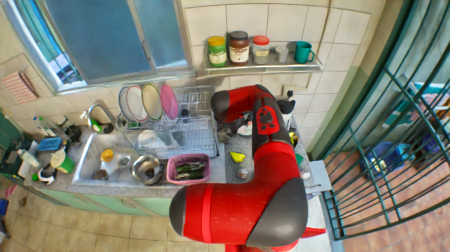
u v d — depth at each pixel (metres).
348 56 0.956
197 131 1.246
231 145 1.170
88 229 1.542
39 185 1.002
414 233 1.230
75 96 1.103
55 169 1.071
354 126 1.561
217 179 1.026
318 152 1.716
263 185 0.279
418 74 1.037
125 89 0.905
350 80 1.116
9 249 1.197
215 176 1.040
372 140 1.815
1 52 0.715
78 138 1.270
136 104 0.938
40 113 1.203
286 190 0.262
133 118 0.937
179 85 1.106
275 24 0.823
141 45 0.873
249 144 1.167
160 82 1.077
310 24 0.815
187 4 0.742
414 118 1.087
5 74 0.843
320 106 1.307
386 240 1.279
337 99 1.264
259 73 0.831
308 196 1.476
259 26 0.832
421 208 1.373
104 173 1.253
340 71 1.048
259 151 0.363
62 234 1.473
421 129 1.618
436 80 1.067
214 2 0.742
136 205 1.172
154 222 1.622
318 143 1.711
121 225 1.593
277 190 0.265
